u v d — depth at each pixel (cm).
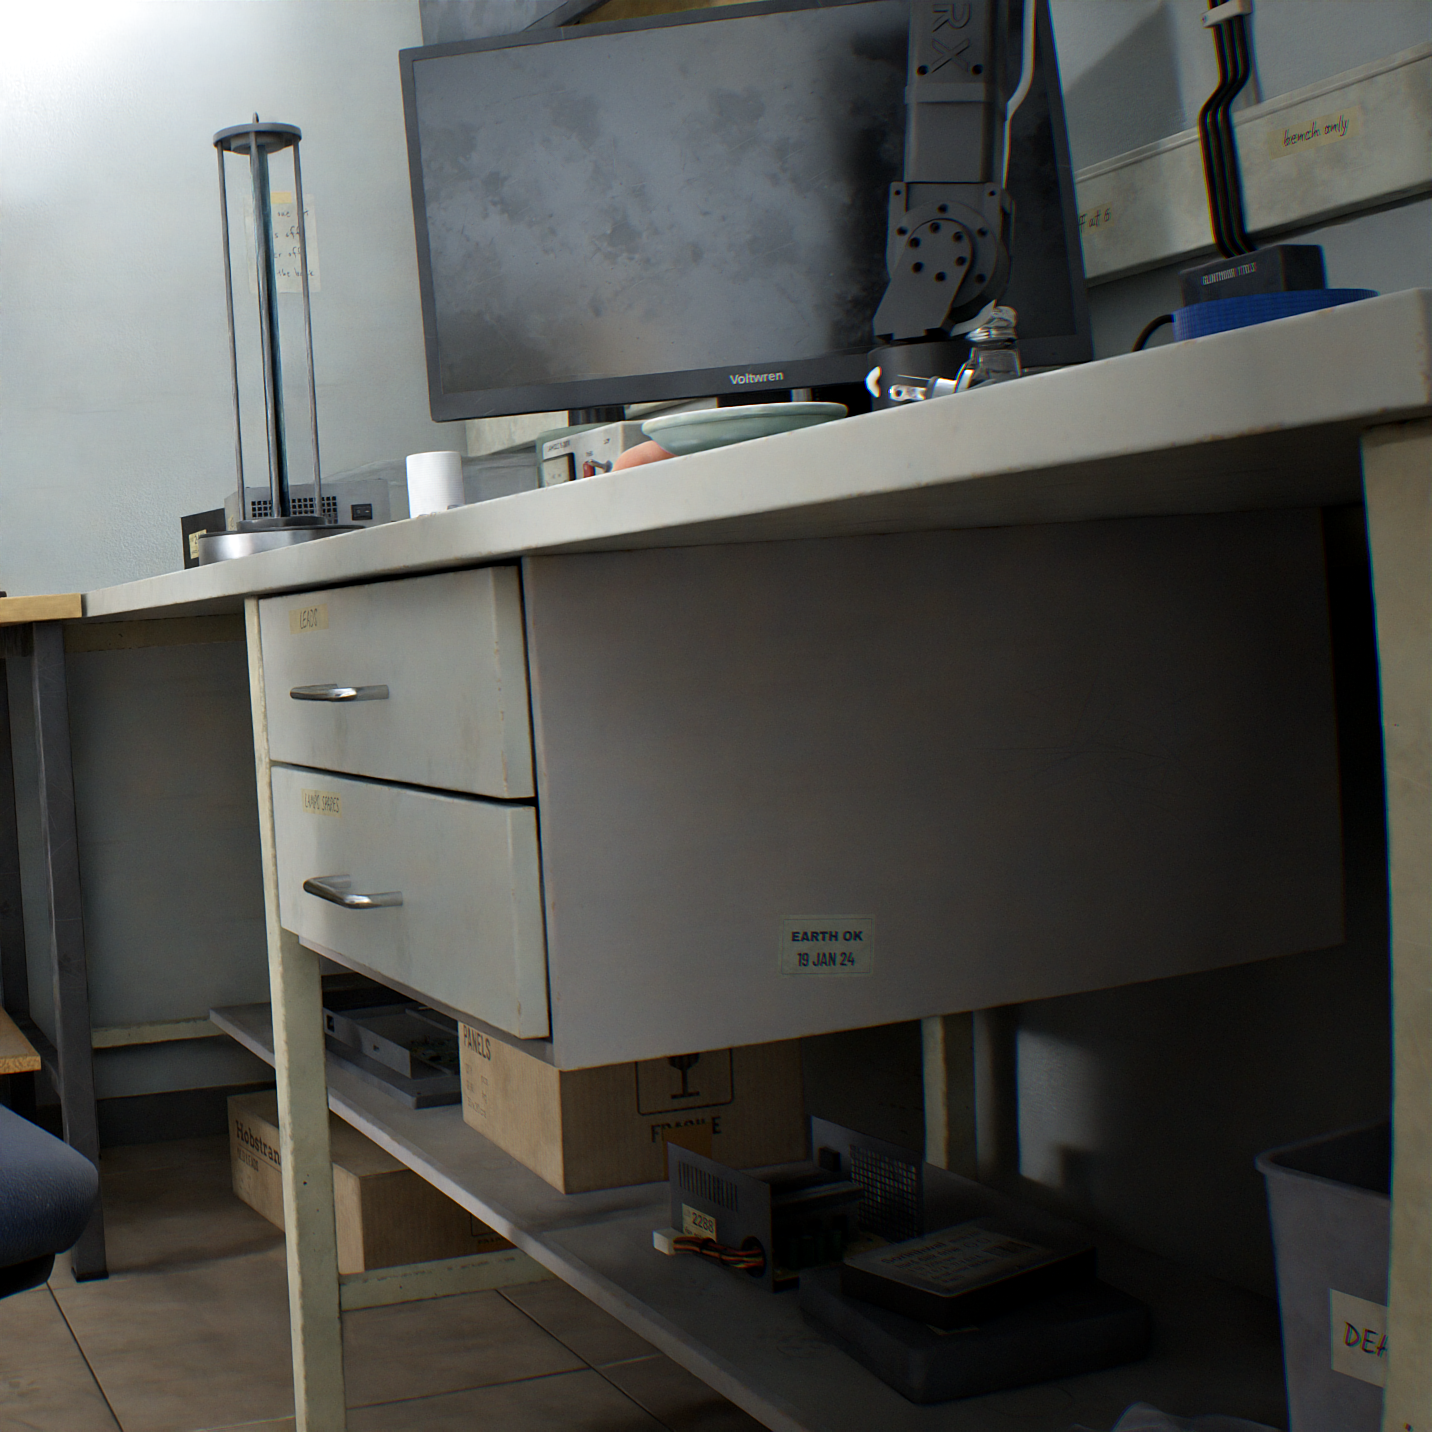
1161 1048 147.2
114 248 283.9
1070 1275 120.6
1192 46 136.5
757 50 143.4
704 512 76.6
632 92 146.4
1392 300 41.1
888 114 140.2
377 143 291.1
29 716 278.7
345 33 291.2
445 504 156.1
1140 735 111.8
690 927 106.4
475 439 283.1
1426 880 43.9
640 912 105.9
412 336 290.5
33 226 282.2
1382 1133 84.8
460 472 157.3
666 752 106.6
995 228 98.9
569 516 89.5
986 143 99.3
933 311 99.8
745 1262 140.5
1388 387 41.5
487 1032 115.9
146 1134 277.3
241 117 287.9
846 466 66.0
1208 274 132.3
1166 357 49.4
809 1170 150.7
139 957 279.6
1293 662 114.0
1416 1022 44.2
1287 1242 80.5
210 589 160.1
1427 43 110.0
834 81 141.5
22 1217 99.1
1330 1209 77.8
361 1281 156.7
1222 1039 139.9
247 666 284.1
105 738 280.3
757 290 143.3
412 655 120.4
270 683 153.7
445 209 151.1
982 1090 172.4
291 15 290.0
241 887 282.4
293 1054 156.0
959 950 109.1
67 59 284.2
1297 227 127.0
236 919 282.1
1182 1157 144.5
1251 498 93.0
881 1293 122.0
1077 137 151.5
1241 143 128.6
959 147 100.0
